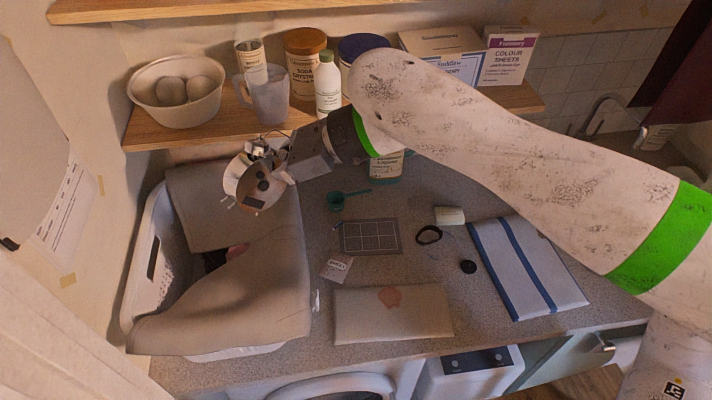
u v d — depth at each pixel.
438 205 1.268
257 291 0.831
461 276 1.101
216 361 0.949
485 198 1.288
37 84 0.658
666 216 0.367
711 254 0.352
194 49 1.031
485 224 1.200
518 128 0.442
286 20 1.012
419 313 1.019
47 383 0.358
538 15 1.107
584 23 1.150
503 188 0.451
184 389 0.908
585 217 0.396
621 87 1.345
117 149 0.912
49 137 0.593
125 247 0.895
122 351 0.829
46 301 0.369
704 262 0.353
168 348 0.734
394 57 0.495
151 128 0.962
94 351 0.435
